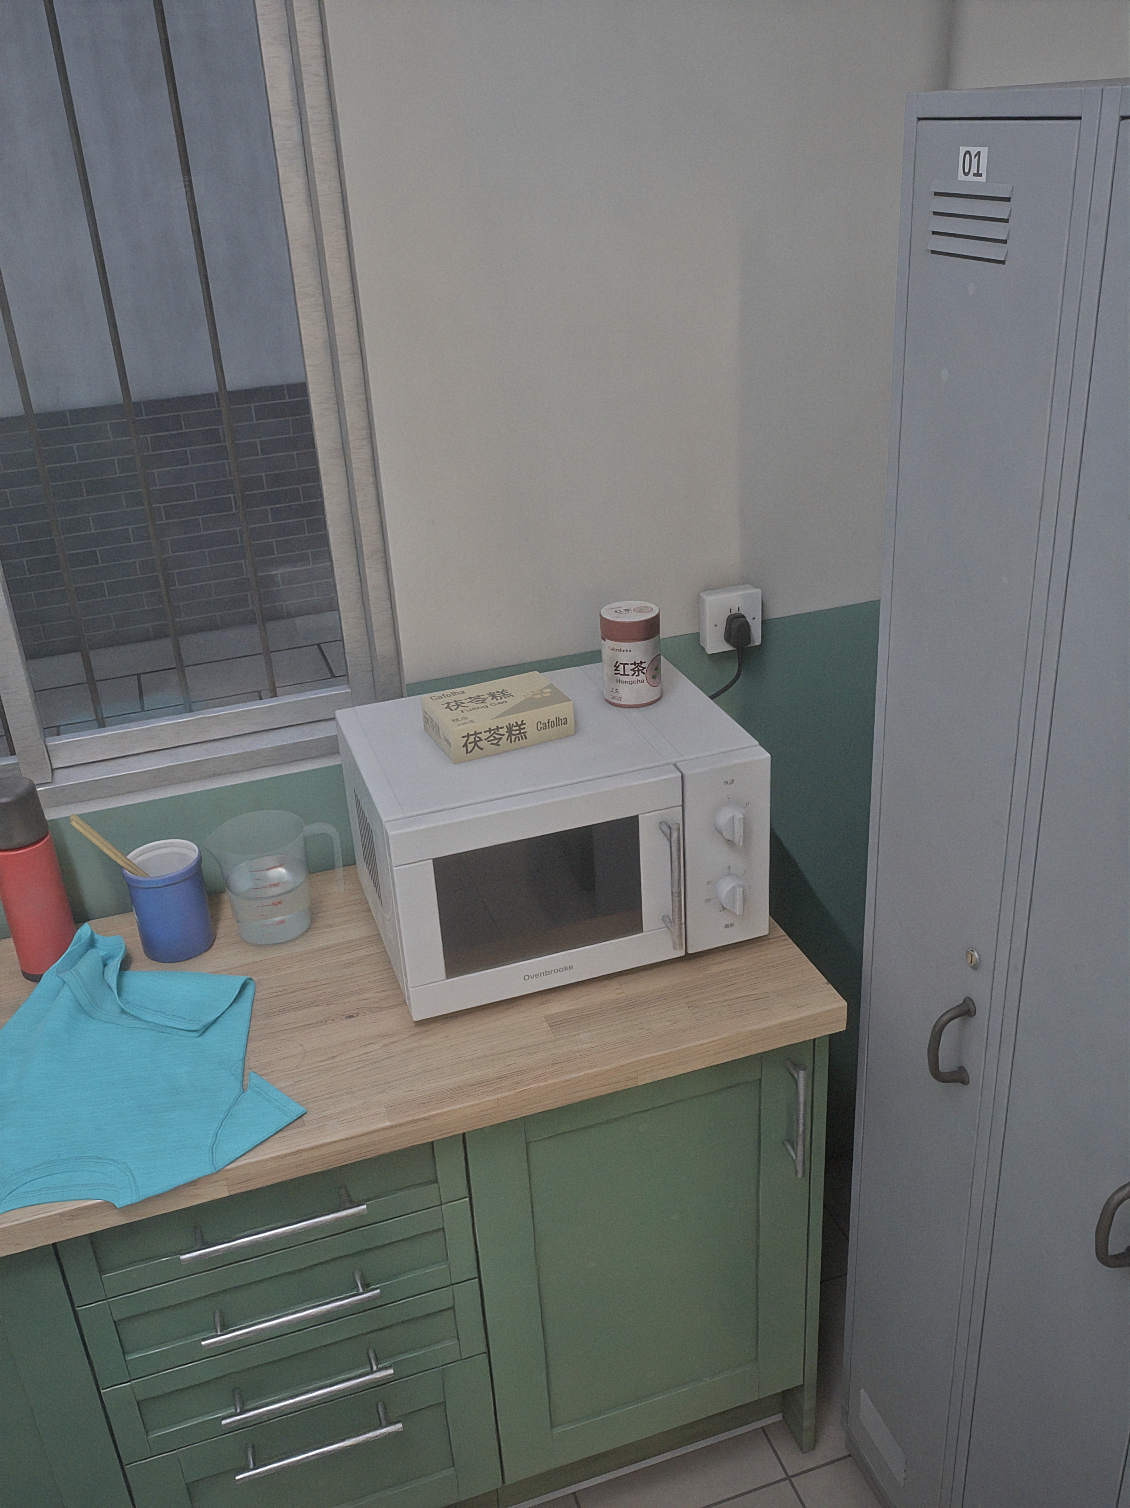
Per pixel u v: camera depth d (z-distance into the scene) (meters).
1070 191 1.018
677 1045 1.530
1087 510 1.068
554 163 1.636
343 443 1.777
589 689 1.777
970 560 1.235
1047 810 1.195
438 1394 1.691
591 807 1.530
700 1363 1.838
